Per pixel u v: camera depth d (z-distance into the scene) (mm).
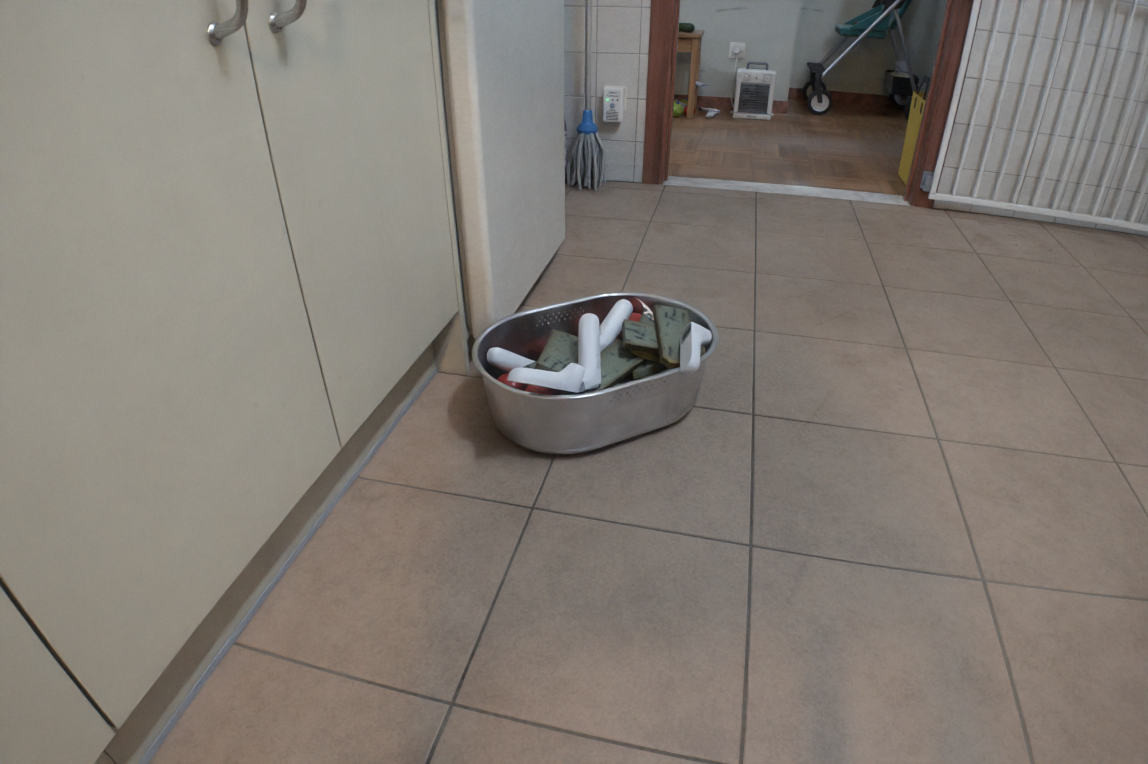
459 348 1287
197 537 632
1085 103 1914
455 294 1209
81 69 438
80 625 498
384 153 894
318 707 729
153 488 569
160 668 593
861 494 1027
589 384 1060
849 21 3510
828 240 1945
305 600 857
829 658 782
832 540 946
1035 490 1025
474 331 1312
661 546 940
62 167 439
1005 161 2026
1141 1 1705
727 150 2842
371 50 822
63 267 453
